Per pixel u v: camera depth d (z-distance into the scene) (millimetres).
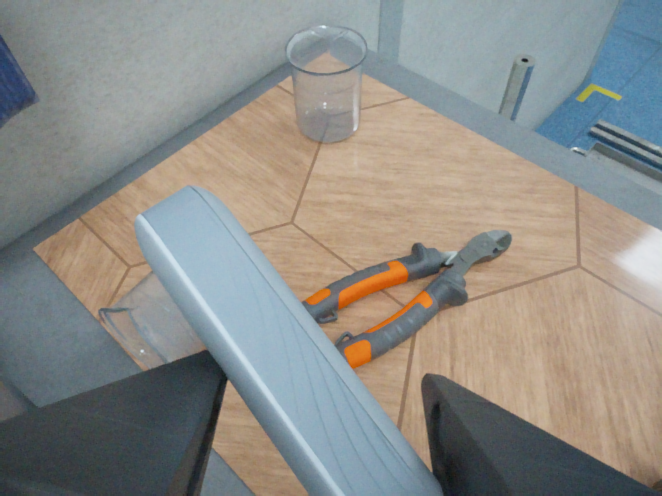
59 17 391
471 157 503
